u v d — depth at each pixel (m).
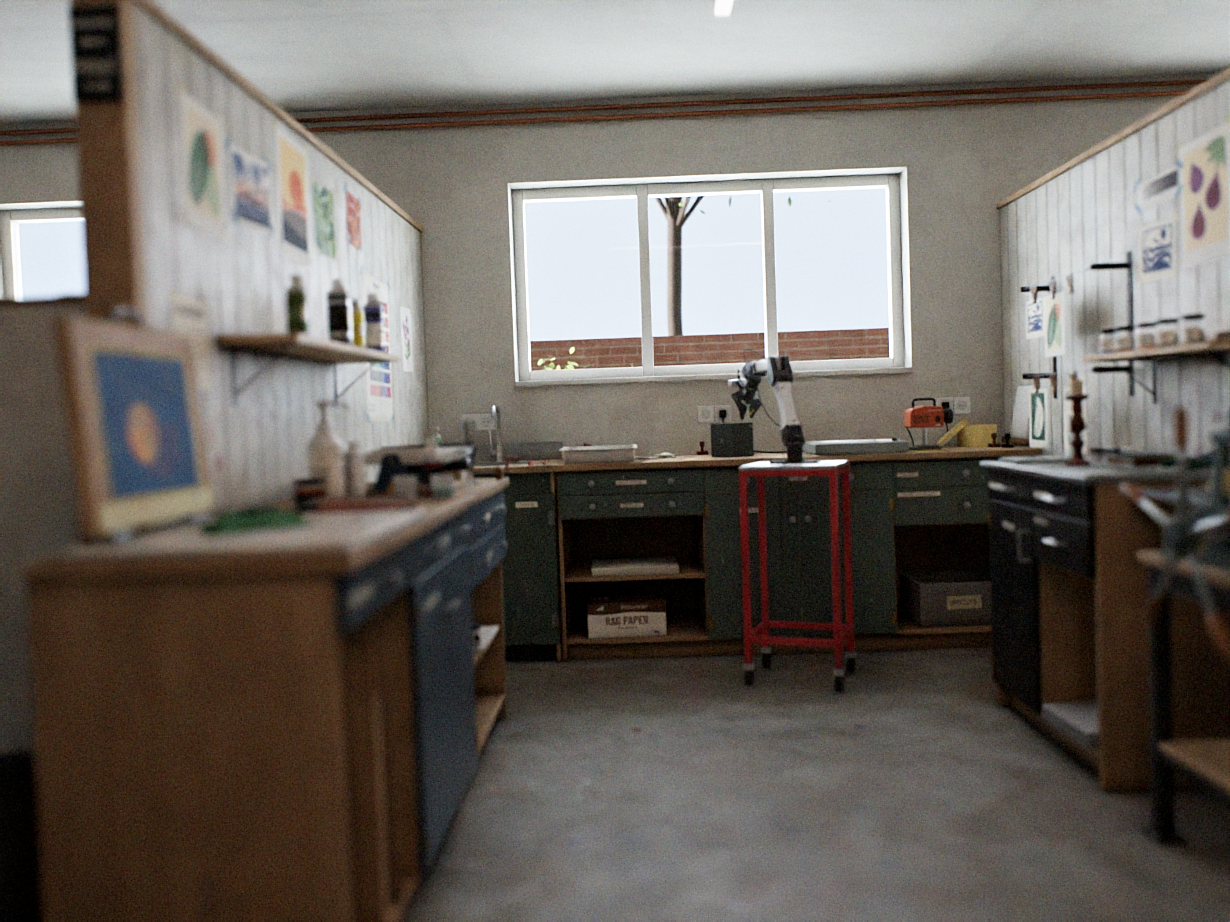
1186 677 2.898
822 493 4.576
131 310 2.086
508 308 5.181
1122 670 2.901
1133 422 3.776
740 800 2.938
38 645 1.784
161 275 2.340
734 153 5.128
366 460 3.080
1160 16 4.276
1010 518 3.521
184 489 2.196
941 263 5.122
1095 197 4.027
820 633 4.597
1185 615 2.892
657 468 4.609
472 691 2.992
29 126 5.209
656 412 5.181
